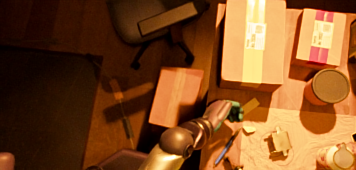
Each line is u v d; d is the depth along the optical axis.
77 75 1.848
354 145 0.799
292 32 0.877
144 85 1.789
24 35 1.942
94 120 1.781
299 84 0.846
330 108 0.825
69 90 1.835
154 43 1.834
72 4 1.948
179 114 1.360
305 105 0.833
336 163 0.790
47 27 1.935
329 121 0.818
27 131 1.813
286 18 0.888
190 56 1.700
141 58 1.825
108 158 1.477
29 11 1.973
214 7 1.838
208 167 0.829
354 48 0.814
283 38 0.770
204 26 1.821
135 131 1.741
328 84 0.756
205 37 1.807
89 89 1.822
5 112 1.852
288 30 0.880
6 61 1.920
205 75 1.761
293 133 0.822
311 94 0.787
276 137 0.796
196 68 1.775
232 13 0.798
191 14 1.136
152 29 1.141
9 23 1.971
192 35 1.818
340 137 0.807
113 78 1.819
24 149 1.793
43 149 1.780
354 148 0.793
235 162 0.824
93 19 1.911
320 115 0.823
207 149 0.839
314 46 0.804
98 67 1.844
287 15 0.889
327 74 0.761
